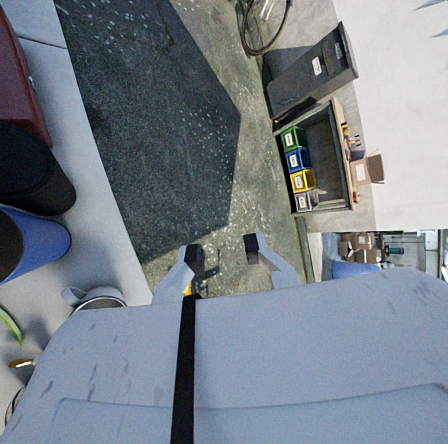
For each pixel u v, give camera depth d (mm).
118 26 926
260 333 57
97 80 851
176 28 1221
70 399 54
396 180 1641
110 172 888
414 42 1209
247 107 1795
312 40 1752
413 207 1596
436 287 51
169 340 62
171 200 1128
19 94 172
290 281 76
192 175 1255
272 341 54
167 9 1170
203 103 1370
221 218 1426
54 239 175
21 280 215
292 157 2037
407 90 1352
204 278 1268
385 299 54
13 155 130
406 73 1316
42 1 236
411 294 53
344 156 1605
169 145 1140
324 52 1428
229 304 68
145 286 337
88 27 816
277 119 2168
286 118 2187
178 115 1200
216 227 1382
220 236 1405
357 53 1516
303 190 2076
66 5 745
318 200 2297
